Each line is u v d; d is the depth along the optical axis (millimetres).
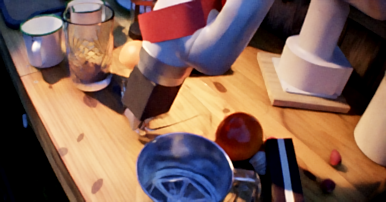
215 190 398
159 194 396
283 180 412
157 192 398
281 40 852
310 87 627
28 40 580
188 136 379
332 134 577
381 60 645
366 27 612
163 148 385
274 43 831
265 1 336
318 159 523
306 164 511
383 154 509
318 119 607
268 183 454
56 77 607
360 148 550
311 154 530
